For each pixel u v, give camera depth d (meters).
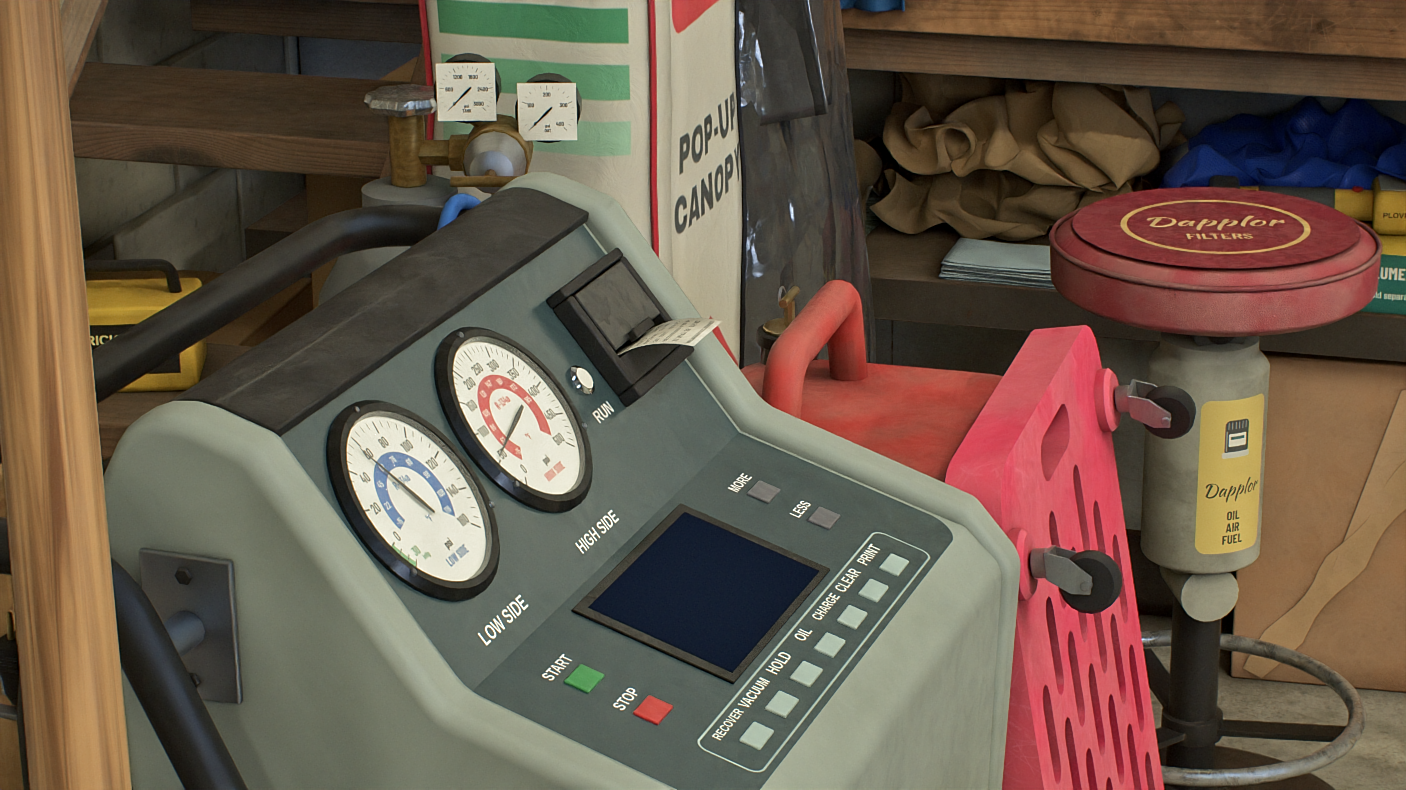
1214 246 3.508
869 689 1.926
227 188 4.654
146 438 1.741
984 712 2.166
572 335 2.078
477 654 1.805
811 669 1.909
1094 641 2.502
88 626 1.363
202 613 1.760
